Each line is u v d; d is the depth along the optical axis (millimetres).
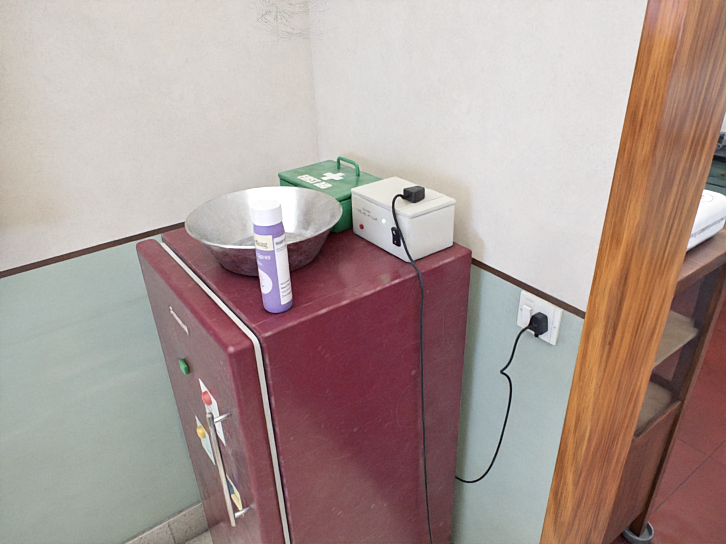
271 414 1000
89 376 1521
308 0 1490
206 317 962
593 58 885
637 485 1689
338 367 1043
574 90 930
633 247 933
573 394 1141
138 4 1251
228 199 1235
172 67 1347
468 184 1208
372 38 1320
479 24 1049
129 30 1260
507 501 1455
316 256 1155
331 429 1100
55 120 1239
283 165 1639
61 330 1426
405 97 1289
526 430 1304
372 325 1056
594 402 1102
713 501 2050
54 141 1254
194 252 1191
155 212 1459
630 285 985
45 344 1415
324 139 1647
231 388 923
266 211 866
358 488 1236
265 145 1579
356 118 1478
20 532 1573
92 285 1430
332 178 1326
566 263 1057
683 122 871
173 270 1124
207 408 1146
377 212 1145
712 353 2833
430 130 1254
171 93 1369
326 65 1516
